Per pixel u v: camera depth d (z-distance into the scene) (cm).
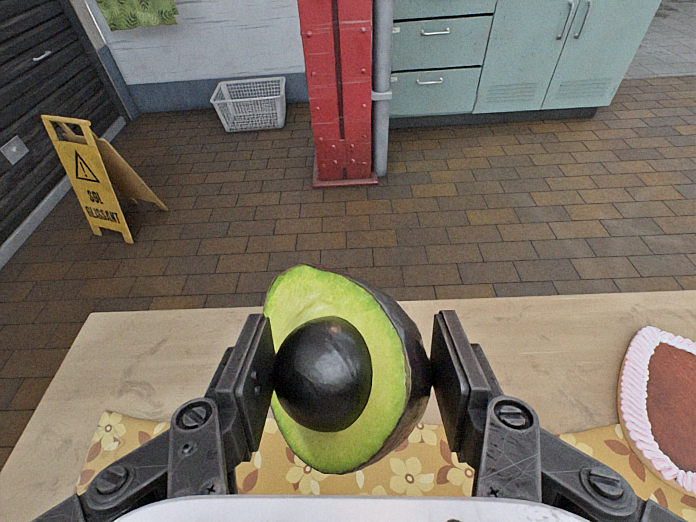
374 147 194.2
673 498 31.7
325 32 148.1
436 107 226.4
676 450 33.4
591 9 187.1
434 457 35.2
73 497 8.3
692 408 35.9
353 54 154.4
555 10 187.5
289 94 278.0
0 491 35.7
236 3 234.9
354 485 34.1
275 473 35.2
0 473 36.9
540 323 44.7
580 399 38.2
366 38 149.8
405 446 36.0
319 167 196.9
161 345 46.1
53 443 38.6
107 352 45.9
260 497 6.9
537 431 8.5
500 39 197.7
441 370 12.0
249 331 12.1
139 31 246.8
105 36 249.1
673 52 304.3
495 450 8.1
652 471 32.9
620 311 45.2
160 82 272.4
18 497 35.3
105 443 38.1
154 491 9.4
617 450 34.6
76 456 37.5
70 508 8.1
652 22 360.7
